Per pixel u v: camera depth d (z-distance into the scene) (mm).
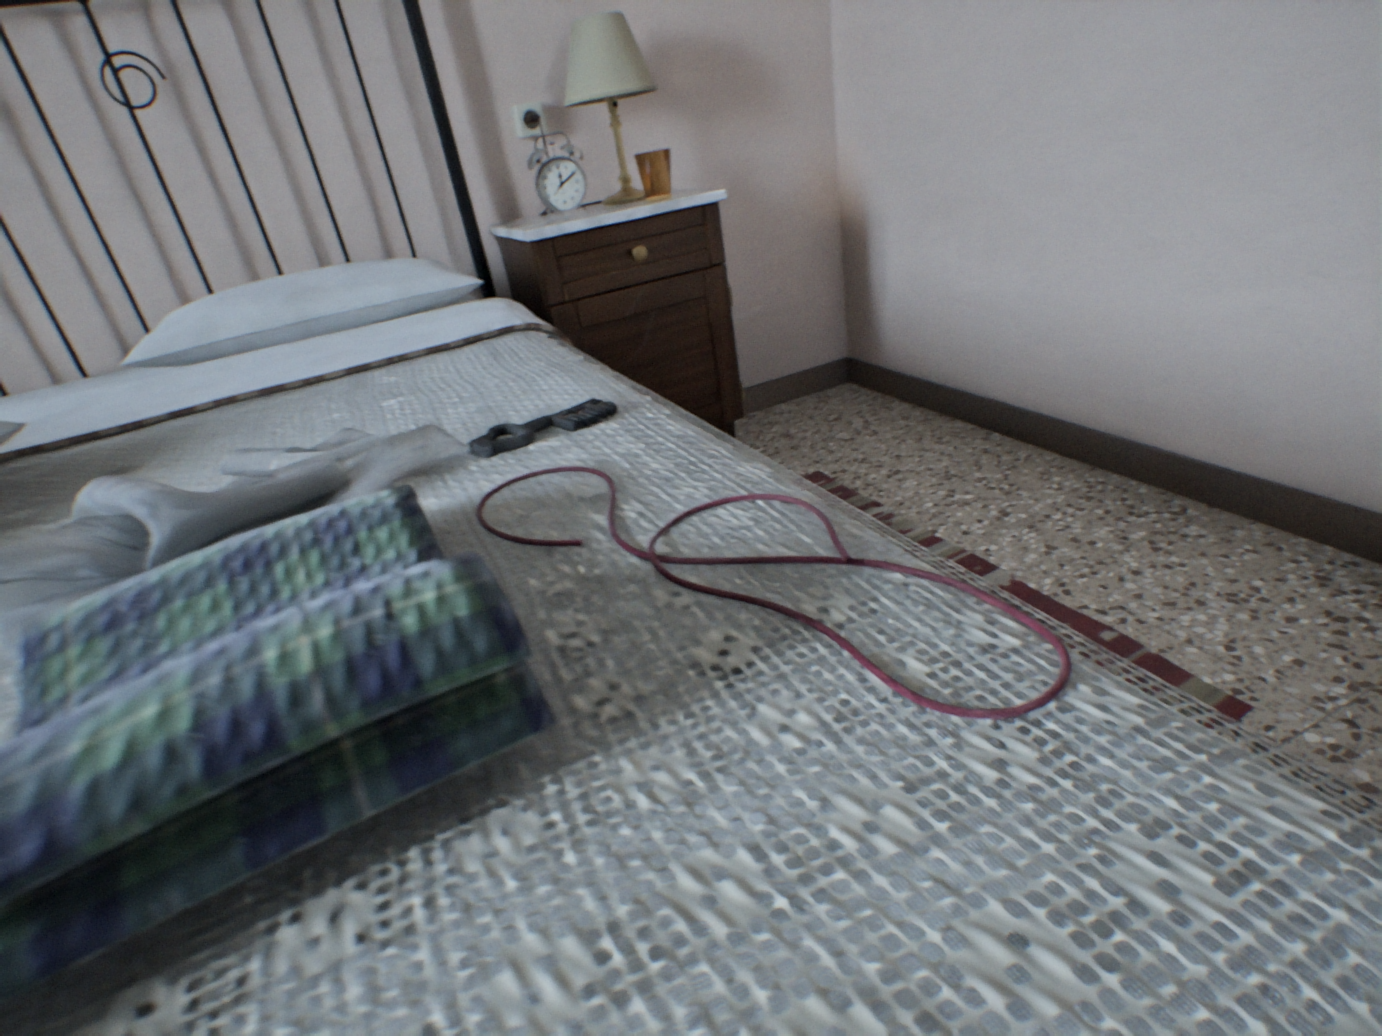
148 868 251
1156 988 202
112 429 957
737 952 228
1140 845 239
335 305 1284
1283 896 217
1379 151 1019
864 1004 209
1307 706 947
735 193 1972
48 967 232
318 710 260
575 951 236
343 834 307
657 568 431
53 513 714
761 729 313
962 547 1400
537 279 1516
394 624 287
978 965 214
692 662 371
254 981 245
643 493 559
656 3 1727
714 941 241
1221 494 1361
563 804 303
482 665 281
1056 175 1470
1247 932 211
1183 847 235
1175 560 1260
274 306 1252
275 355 1188
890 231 1957
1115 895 234
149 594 416
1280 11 1068
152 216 1492
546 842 287
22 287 1449
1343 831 232
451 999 238
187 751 248
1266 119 1125
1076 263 1492
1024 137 1508
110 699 274
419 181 1661
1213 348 1303
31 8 1317
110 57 1337
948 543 1415
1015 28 1450
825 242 2136
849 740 300
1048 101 1436
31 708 363
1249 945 215
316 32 1492
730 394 1758
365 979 248
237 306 1244
